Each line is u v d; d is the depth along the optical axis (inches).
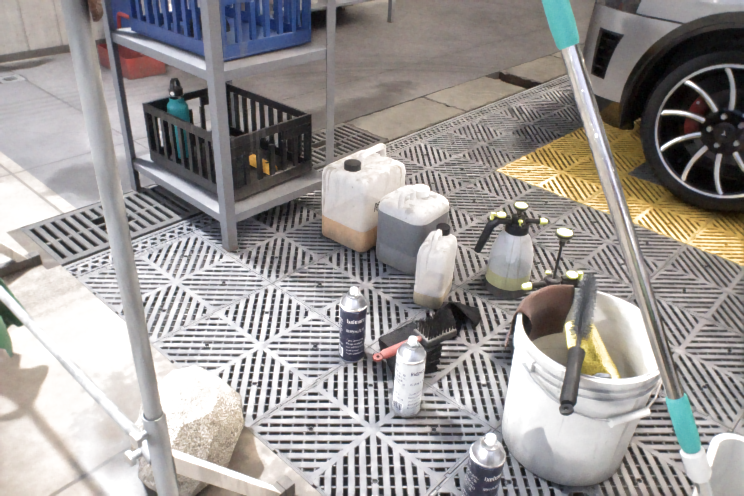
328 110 83.42
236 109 95.47
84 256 78.07
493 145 114.51
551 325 56.52
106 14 79.47
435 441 57.55
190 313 69.49
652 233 89.86
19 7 138.79
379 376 62.62
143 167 88.85
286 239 83.53
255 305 71.61
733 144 91.21
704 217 95.13
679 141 95.33
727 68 87.03
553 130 122.39
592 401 47.10
